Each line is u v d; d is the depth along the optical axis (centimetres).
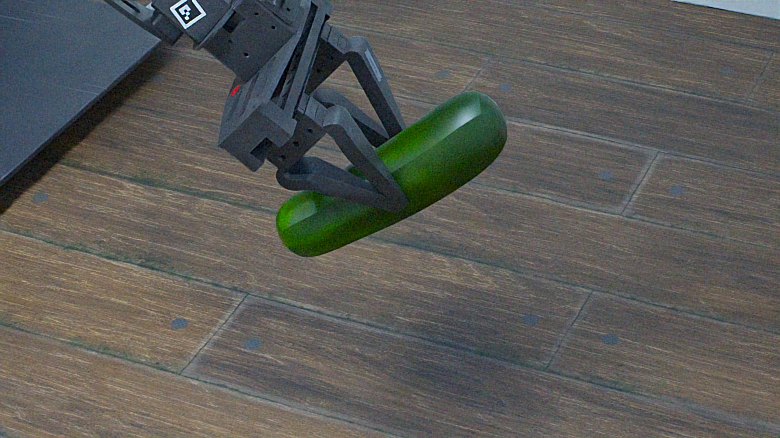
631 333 117.9
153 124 141.3
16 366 116.1
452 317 119.7
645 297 121.2
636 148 137.1
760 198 131.0
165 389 113.9
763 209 129.8
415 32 153.4
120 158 137.2
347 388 113.7
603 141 138.0
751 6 154.6
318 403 112.5
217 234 128.4
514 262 124.9
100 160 137.0
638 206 130.4
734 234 127.2
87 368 115.8
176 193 133.0
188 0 97.9
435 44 151.5
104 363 116.2
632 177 133.7
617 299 121.1
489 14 155.9
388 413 111.6
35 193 133.3
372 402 112.5
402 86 145.7
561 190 132.4
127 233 128.7
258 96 95.2
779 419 110.4
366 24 154.7
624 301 120.9
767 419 110.5
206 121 141.6
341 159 136.5
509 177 134.0
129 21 150.3
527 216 129.6
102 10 152.1
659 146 137.3
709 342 117.0
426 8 157.0
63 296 122.4
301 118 96.6
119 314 120.6
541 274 123.6
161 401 112.9
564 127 139.9
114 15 151.3
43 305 121.6
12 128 136.1
